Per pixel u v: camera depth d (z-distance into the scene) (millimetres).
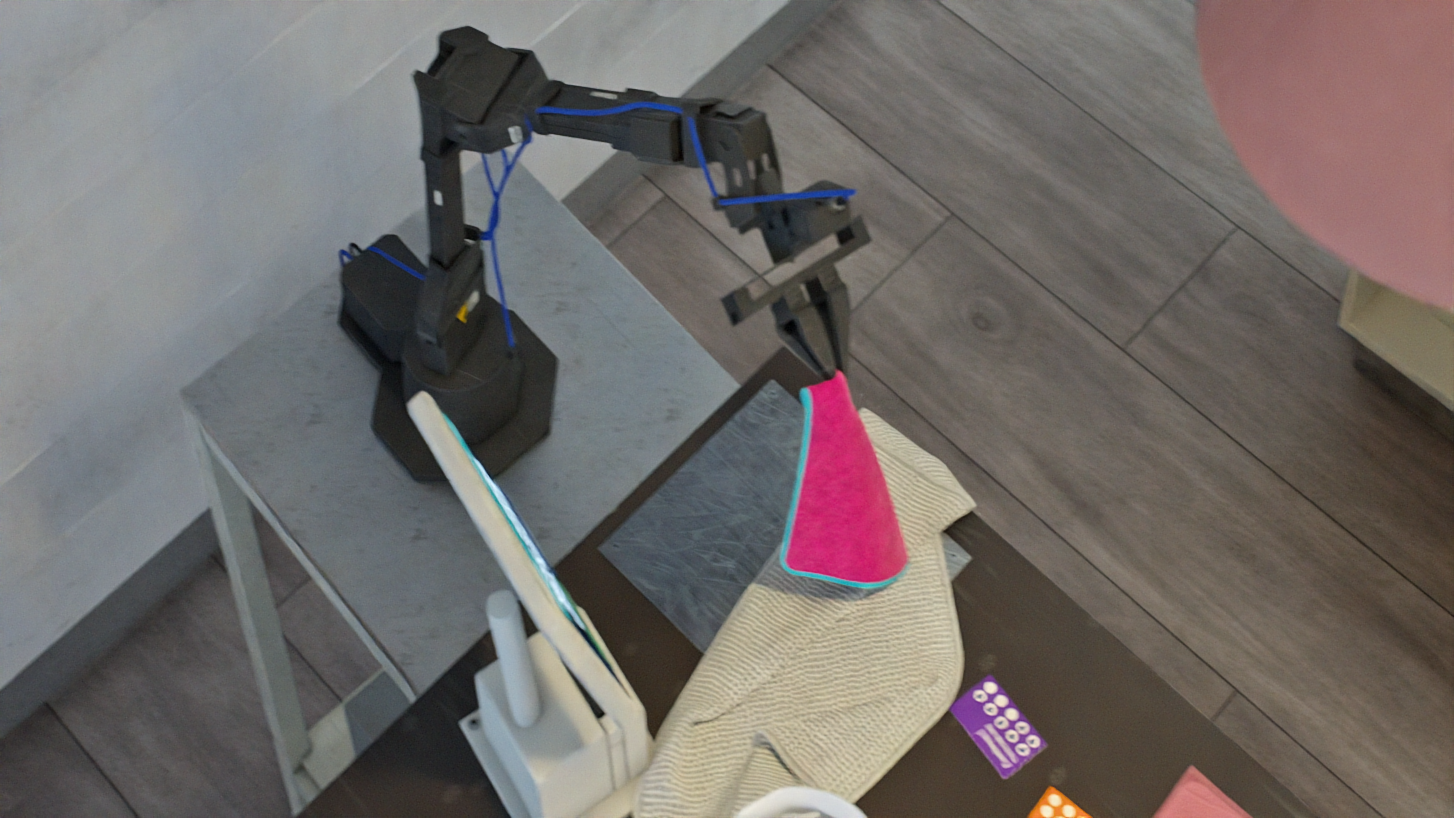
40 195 3113
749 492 2537
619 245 4011
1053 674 2399
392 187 3629
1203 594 3576
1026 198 4038
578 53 3828
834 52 4251
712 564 2487
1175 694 2380
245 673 3559
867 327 3891
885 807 2321
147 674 3564
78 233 3191
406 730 2389
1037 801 2318
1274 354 3829
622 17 3873
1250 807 2306
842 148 4118
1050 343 3859
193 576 3661
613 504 2661
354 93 3476
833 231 2173
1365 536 3625
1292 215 1133
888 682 2397
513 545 2062
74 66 3063
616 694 2122
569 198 3977
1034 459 3729
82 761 3483
